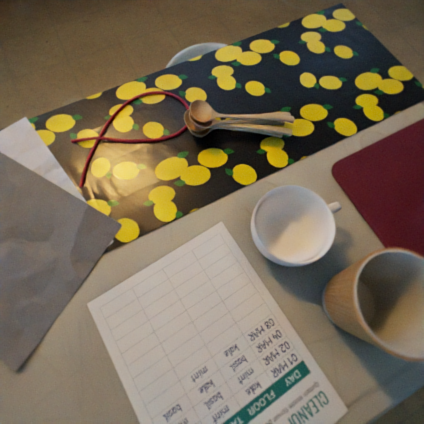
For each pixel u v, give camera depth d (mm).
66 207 399
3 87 1411
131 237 385
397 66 505
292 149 439
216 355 334
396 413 934
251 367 330
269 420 312
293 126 455
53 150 434
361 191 413
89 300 357
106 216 395
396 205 406
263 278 369
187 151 436
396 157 435
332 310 318
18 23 1576
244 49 516
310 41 525
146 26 1581
